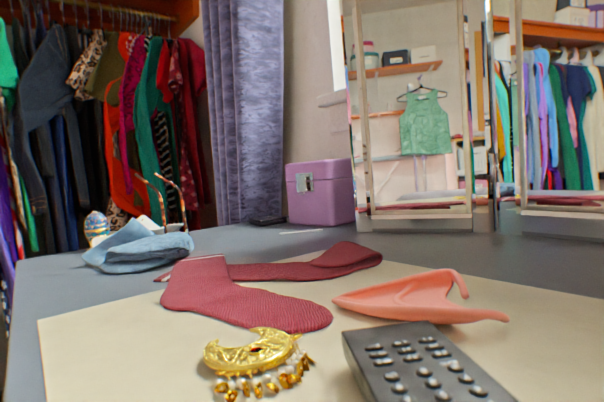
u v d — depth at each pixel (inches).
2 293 40.70
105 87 43.28
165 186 48.98
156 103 46.82
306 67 35.75
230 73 34.23
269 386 7.79
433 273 11.73
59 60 40.98
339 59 33.35
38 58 39.52
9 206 39.63
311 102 35.82
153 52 46.33
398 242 21.05
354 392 7.45
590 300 10.88
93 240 25.47
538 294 11.65
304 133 37.28
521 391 7.05
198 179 50.48
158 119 47.83
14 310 14.87
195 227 53.41
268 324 10.92
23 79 38.70
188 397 7.80
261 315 11.65
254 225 33.13
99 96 42.66
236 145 35.44
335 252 17.86
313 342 9.79
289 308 12.04
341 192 28.84
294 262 17.76
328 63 33.28
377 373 6.51
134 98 44.77
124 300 14.76
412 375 6.35
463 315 9.28
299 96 37.17
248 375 8.43
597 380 7.21
